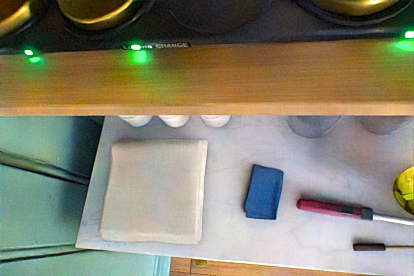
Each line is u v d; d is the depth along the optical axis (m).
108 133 0.618
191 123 0.594
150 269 1.138
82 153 0.687
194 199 0.503
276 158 0.537
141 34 0.243
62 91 0.249
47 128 0.572
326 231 0.477
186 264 1.324
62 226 0.620
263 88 0.217
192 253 0.498
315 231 0.479
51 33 0.262
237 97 0.218
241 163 0.545
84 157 0.696
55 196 0.597
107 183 0.541
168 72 0.238
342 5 0.206
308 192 0.505
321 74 0.214
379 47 0.214
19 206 0.507
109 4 0.237
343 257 0.459
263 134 0.559
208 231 0.508
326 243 0.470
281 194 0.511
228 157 0.553
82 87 0.247
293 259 0.469
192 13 0.242
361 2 0.200
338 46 0.220
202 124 0.589
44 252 0.570
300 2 0.224
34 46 0.259
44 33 0.263
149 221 0.499
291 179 0.518
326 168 0.515
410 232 0.457
